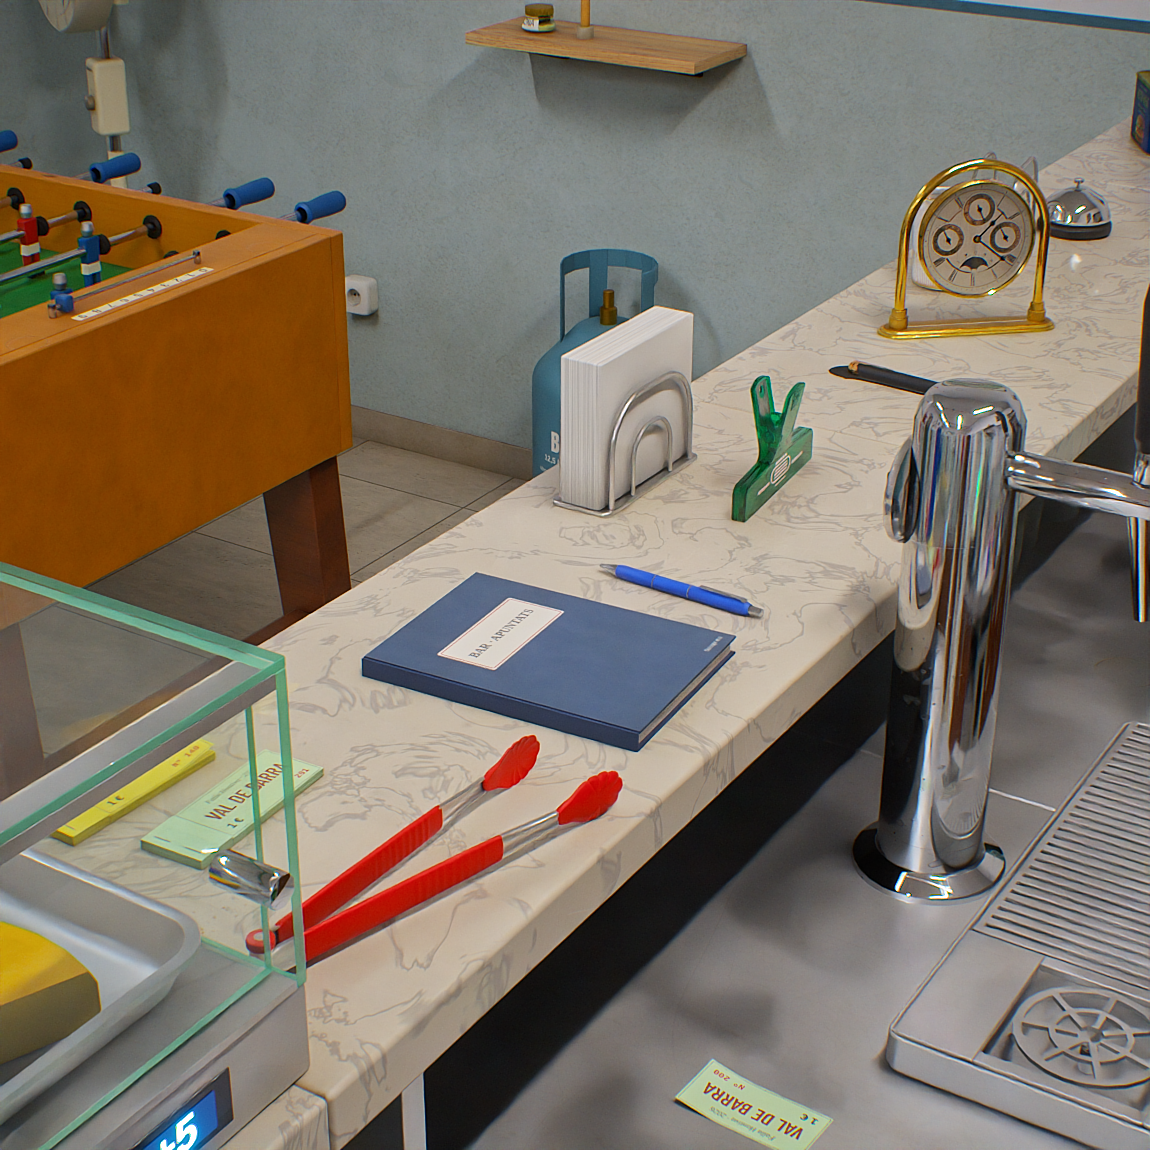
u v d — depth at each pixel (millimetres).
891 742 1477
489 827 1215
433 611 1438
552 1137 1263
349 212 4438
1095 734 1707
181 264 2854
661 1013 1373
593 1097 1296
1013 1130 1269
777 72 3758
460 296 4358
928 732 1446
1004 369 1924
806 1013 1373
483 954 1103
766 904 1486
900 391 1871
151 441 2755
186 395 2794
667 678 1351
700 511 1628
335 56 4299
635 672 1358
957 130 3611
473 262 4305
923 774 1462
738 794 1621
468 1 4067
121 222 3203
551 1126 1272
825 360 1945
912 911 1479
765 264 3924
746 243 3930
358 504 4325
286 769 934
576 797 1202
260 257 2885
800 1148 1254
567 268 3954
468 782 1260
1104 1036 1303
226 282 2808
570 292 4198
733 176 3890
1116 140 2719
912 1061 1303
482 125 4161
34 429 2563
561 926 1170
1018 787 1632
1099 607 1919
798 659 1405
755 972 1413
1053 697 1763
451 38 4122
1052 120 3510
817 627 1448
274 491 3178
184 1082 927
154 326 2706
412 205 4336
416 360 4492
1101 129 3469
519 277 4255
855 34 3647
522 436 4410
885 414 1819
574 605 1447
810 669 1402
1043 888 1450
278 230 3005
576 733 1310
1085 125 3482
